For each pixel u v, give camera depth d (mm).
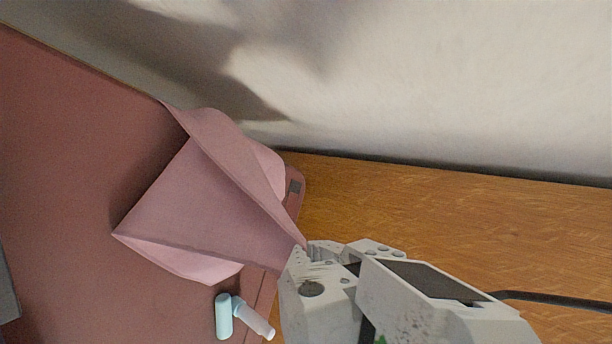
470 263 347
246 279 321
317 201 531
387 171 461
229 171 202
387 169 462
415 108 279
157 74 412
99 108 178
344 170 516
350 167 510
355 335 90
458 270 352
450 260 361
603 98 185
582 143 251
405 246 402
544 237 312
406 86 242
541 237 314
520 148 300
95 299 191
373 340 79
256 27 220
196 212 204
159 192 199
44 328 169
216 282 271
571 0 127
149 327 227
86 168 176
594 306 86
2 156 145
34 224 159
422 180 419
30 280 161
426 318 58
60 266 172
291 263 144
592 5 127
